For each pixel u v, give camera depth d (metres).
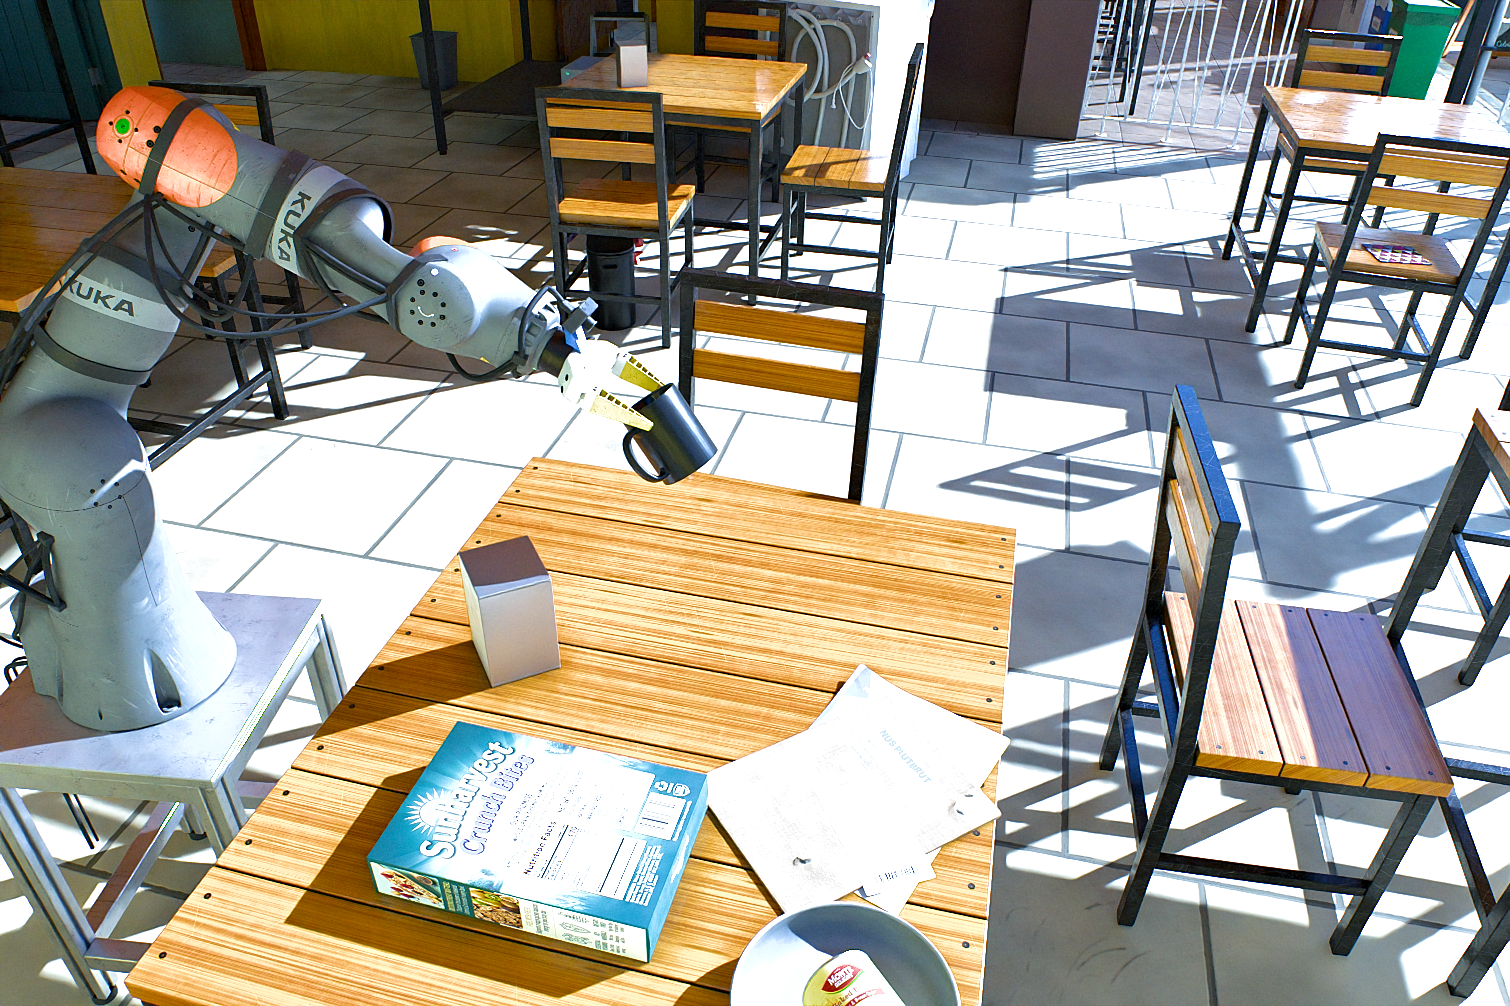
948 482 3.120
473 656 1.412
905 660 1.422
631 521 1.672
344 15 6.982
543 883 1.061
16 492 1.284
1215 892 1.977
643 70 3.958
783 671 1.401
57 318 1.292
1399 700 1.761
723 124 3.772
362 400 3.454
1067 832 2.089
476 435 3.286
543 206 5.016
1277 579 2.769
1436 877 2.007
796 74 4.200
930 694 1.371
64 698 1.476
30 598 1.466
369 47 7.062
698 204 5.077
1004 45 6.151
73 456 1.283
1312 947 1.883
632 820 1.128
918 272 4.435
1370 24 7.419
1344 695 1.769
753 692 1.368
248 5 6.991
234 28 7.208
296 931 1.070
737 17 4.766
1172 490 1.797
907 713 1.341
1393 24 6.928
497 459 3.175
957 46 6.214
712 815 1.205
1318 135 3.661
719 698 1.358
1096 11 5.749
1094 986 1.818
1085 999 1.798
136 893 1.925
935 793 1.231
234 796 1.460
